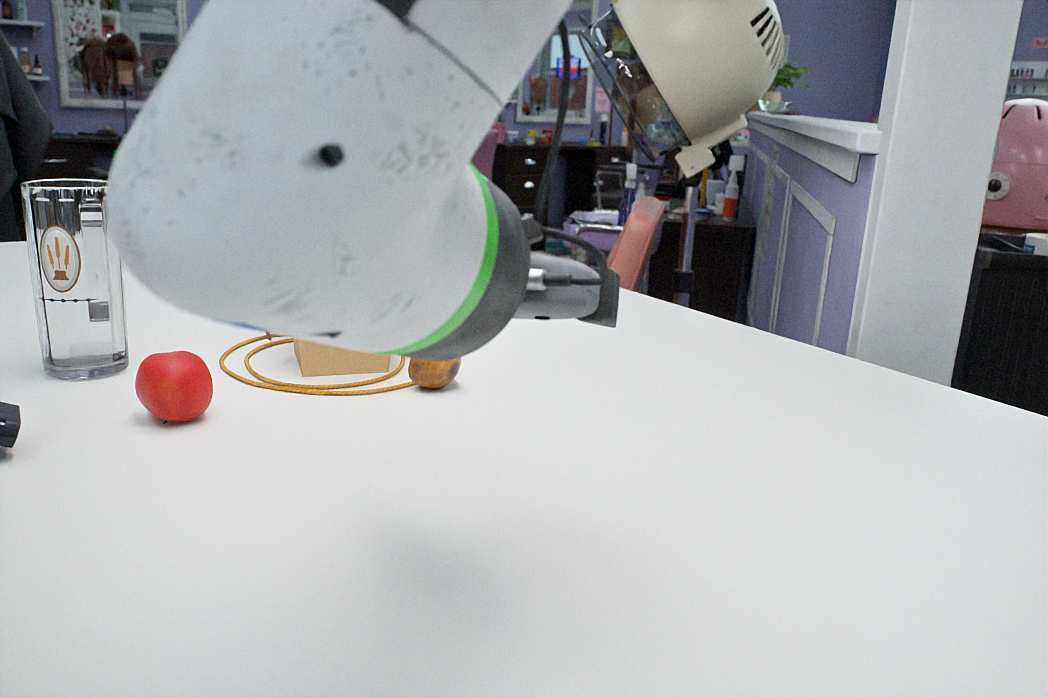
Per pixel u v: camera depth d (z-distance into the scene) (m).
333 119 0.272
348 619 0.480
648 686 0.438
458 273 0.360
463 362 0.949
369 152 0.280
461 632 0.474
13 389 0.799
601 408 0.830
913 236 1.081
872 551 0.585
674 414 0.824
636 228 2.039
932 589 0.542
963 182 1.054
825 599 0.525
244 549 0.547
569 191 7.332
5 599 0.482
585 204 7.172
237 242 0.276
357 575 0.524
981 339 2.233
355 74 0.271
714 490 0.666
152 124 0.283
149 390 0.715
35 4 5.018
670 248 3.333
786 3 8.272
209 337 0.992
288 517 0.590
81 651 0.442
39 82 5.030
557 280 0.468
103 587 0.498
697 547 0.578
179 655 0.443
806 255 1.715
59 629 0.459
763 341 1.099
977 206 1.058
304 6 0.267
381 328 0.348
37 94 5.135
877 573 0.558
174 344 0.959
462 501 0.626
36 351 0.911
